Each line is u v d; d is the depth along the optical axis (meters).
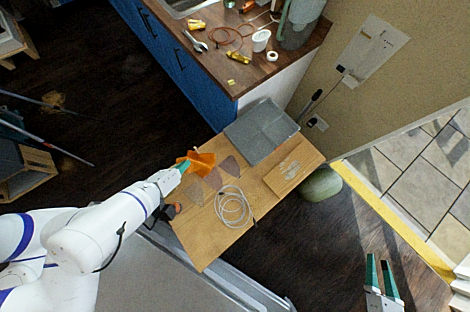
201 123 1.671
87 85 1.820
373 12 0.621
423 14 0.530
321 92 0.931
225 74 0.719
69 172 1.477
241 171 0.738
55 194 1.408
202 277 0.773
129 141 1.590
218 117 1.149
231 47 0.778
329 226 1.349
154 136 1.613
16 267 0.532
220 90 0.785
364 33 0.656
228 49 0.773
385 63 0.681
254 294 1.064
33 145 1.489
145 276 0.760
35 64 1.916
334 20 0.738
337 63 0.830
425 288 1.210
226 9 0.877
